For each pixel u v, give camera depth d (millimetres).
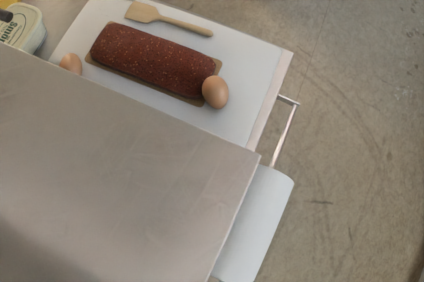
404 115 1554
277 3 1700
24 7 531
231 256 553
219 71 558
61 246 223
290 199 1409
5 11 298
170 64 542
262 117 551
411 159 1487
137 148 247
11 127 247
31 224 226
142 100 537
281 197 595
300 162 1458
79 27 573
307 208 1401
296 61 1602
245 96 548
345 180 1443
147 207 236
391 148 1498
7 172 236
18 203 230
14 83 258
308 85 1567
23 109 252
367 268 1330
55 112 252
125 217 233
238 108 541
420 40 1708
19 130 246
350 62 1620
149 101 538
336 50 1636
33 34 529
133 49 547
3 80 258
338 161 1467
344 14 1711
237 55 569
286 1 1709
